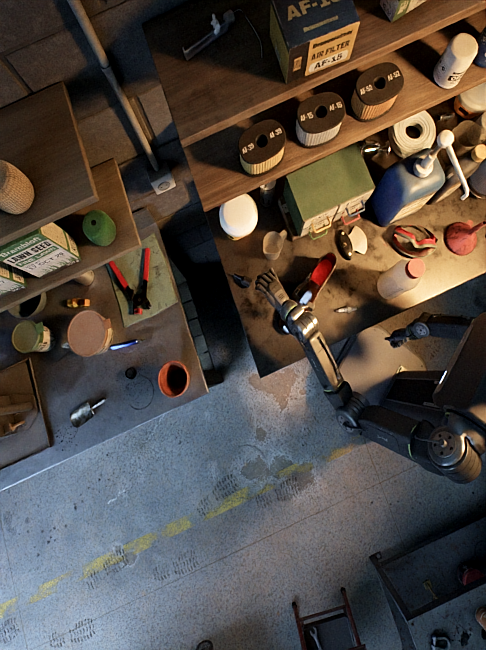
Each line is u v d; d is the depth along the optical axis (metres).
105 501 2.079
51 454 1.297
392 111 0.955
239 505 2.038
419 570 1.827
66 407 1.318
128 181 1.142
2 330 1.373
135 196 1.231
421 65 0.970
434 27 0.683
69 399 1.322
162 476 2.082
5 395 1.331
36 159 0.722
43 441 1.300
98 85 0.796
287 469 2.052
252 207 1.277
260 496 2.039
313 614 1.833
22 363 1.345
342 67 0.674
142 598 1.995
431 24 0.675
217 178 0.954
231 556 2.002
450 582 1.812
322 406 2.092
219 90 0.678
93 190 0.708
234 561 1.998
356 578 1.954
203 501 2.051
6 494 2.114
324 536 1.992
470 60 0.875
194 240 1.776
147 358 1.328
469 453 0.799
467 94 1.300
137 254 1.387
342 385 1.100
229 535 2.018
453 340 2.106
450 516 1.973
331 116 0.891
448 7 0.678
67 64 0.725
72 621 1.997
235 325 2.186
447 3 0.680
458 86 0.956
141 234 1.399
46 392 1.330
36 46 0.670
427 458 0.856
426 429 0.892
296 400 2.104
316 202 1.165
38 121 0.734
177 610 1.977
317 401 2.097
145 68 0.807
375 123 0.953
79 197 0.706
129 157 1.045
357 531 1.987
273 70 0.679
